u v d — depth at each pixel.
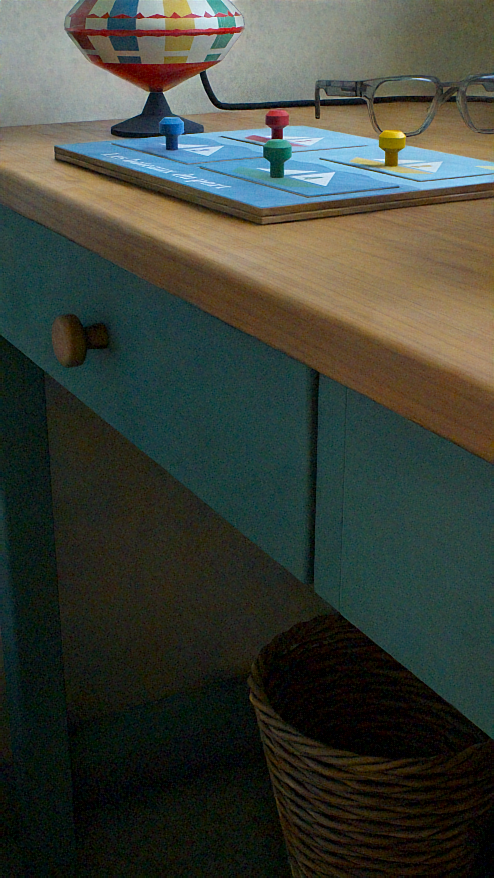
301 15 1.099
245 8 1.071
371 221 0.599
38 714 1.087
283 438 0.544
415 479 0.456
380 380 0.416
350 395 0.486
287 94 1.119
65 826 1.145
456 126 0.957
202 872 1.185
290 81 1.116
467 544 0.433
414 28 1.161
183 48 0.845
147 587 1.228
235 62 1.083
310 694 1.106
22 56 0.990
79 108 1.028
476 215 0.614
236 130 0.929
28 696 1.076
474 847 1.014
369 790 0.918
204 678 1.304
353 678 1.123
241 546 1.268
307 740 0.929
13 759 1.138
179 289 0.550
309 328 0.452
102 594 1.204
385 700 1.128
